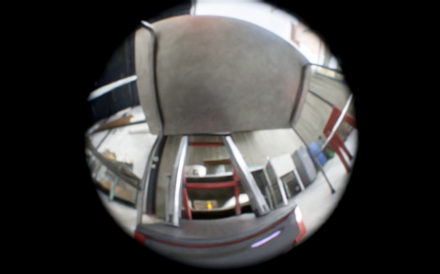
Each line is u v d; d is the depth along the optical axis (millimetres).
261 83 396
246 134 2659
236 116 514
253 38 216
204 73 339
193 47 237
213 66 322
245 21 141
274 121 579
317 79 1235
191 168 1337
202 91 395
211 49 260
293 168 1122
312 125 2038
